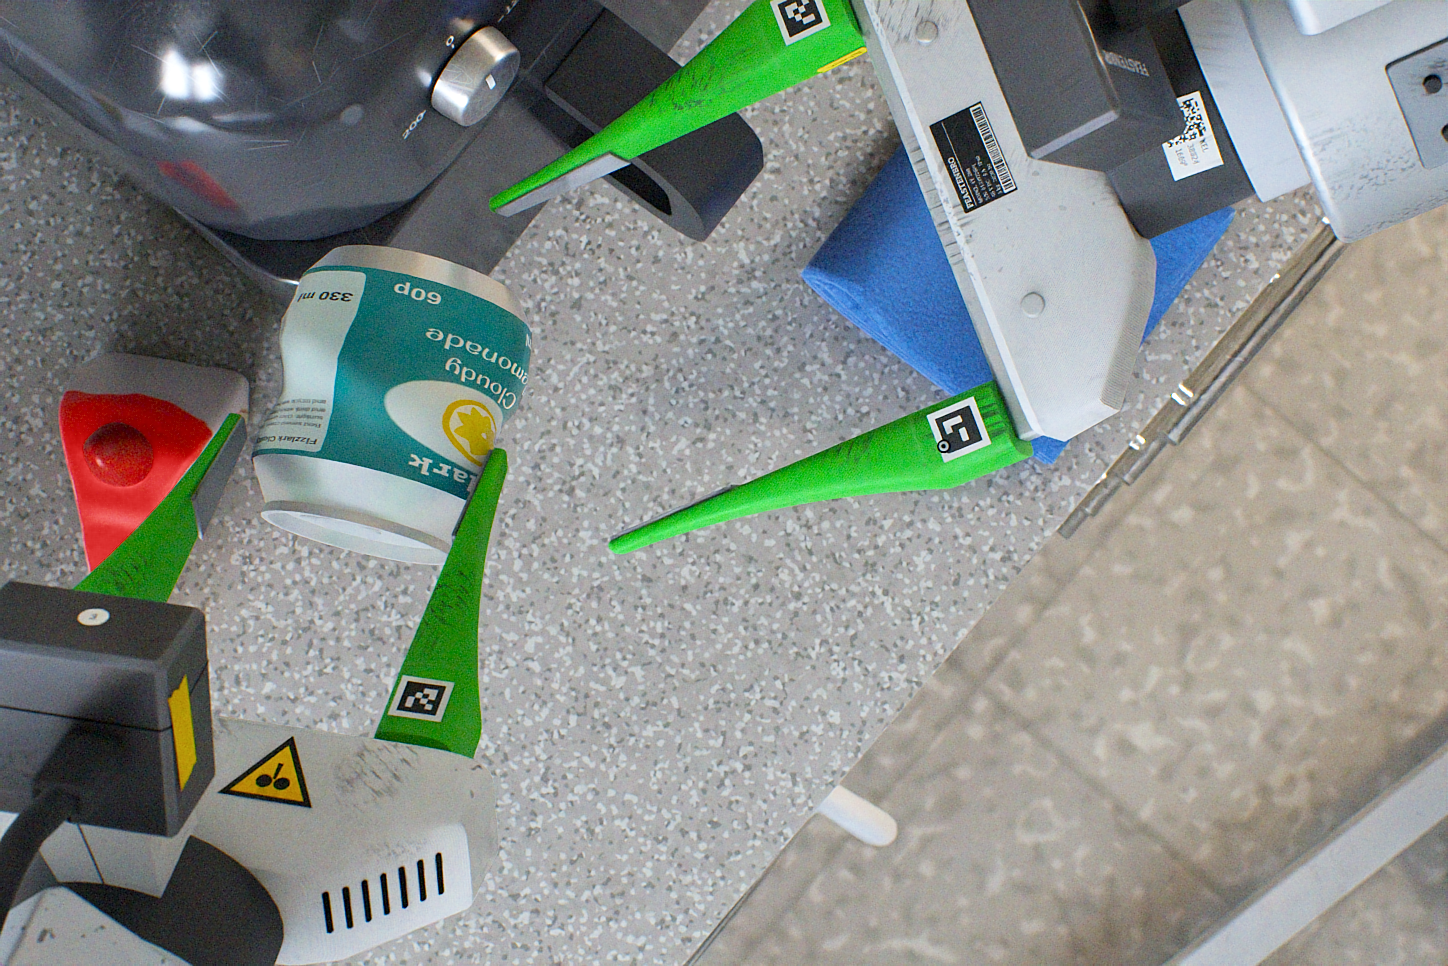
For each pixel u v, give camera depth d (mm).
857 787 1815
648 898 911
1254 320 1047
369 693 924
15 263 952
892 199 921
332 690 925
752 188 949
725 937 1802
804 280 943
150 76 651
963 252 556
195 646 442
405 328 602
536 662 924
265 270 777
